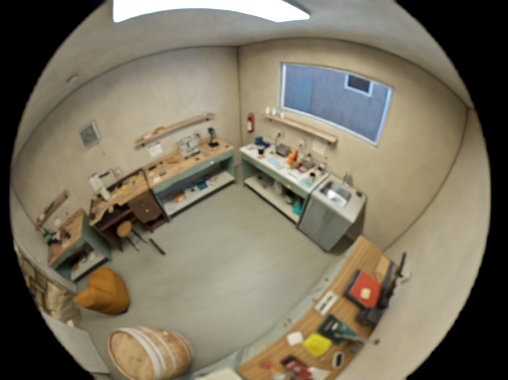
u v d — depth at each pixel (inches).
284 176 77.69
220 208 108.36
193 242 88.51
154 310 54.84
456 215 11.66
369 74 34.36
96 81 32.19
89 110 38.90
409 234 43.51
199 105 88.40
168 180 81.11
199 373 30.05
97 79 31.91
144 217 80.56
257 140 98.55
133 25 11.03
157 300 59.60
